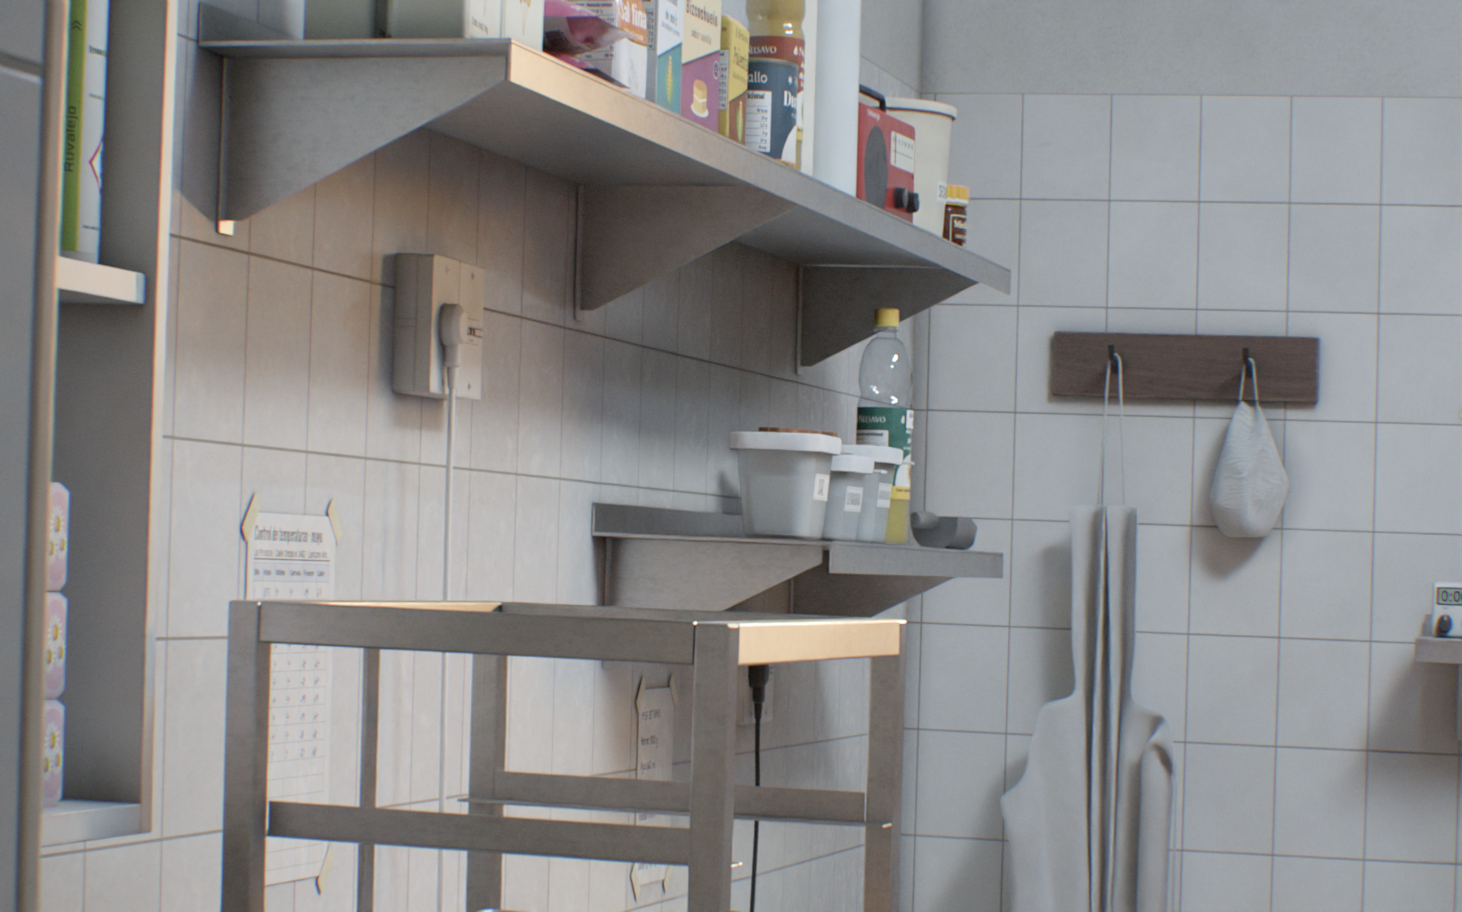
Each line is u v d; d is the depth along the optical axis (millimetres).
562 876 4056
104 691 2382
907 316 4987
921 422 5738
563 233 4012
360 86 3066
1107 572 5572
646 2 3579
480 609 2839
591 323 4118
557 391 4004
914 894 5717
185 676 3044
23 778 659
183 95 3014
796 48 4098
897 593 4979
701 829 2313
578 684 4099
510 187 3834
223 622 3121
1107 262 5659
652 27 3576
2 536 648
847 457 4262
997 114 5718
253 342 3172
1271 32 5594
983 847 5687
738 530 4734
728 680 2313
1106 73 5669
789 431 4597
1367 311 5538
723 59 3844
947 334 5730
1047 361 5682
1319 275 5561
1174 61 5638
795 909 5085
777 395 4928
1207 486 5602
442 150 3629
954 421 5722
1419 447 5508
